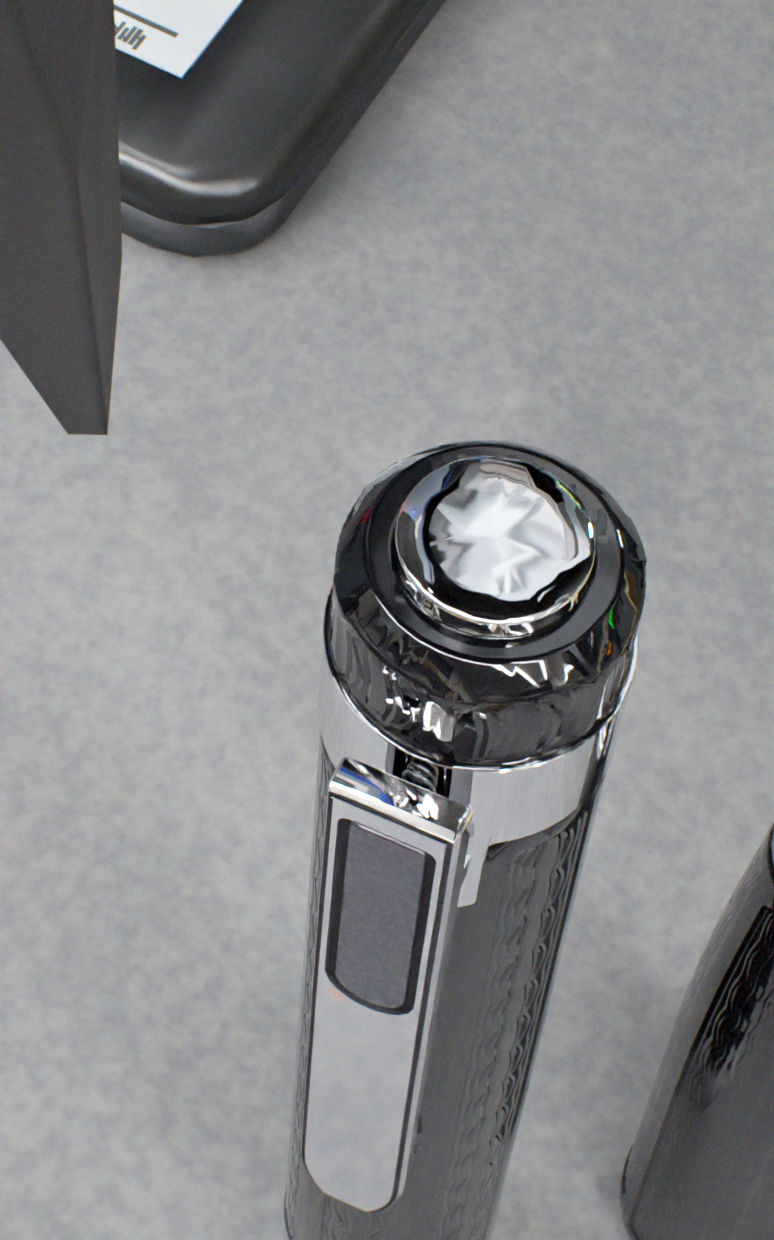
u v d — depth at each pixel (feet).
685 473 0.699
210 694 0.658
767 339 0.722
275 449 0.696
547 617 0.354
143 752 0.649
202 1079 0.608
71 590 0.671
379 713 0.367
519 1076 0.473
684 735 0.659
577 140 0.753
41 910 0.627
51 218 0.318
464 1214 0.513
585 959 0.628
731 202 0.745
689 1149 0.540
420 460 0.368
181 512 0.684
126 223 0.718
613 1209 0.598
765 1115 0.510
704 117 0.760
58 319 0.335
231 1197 0.595
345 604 0.360
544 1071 0.613
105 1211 0.592
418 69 0.763
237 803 0.643
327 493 0.690
